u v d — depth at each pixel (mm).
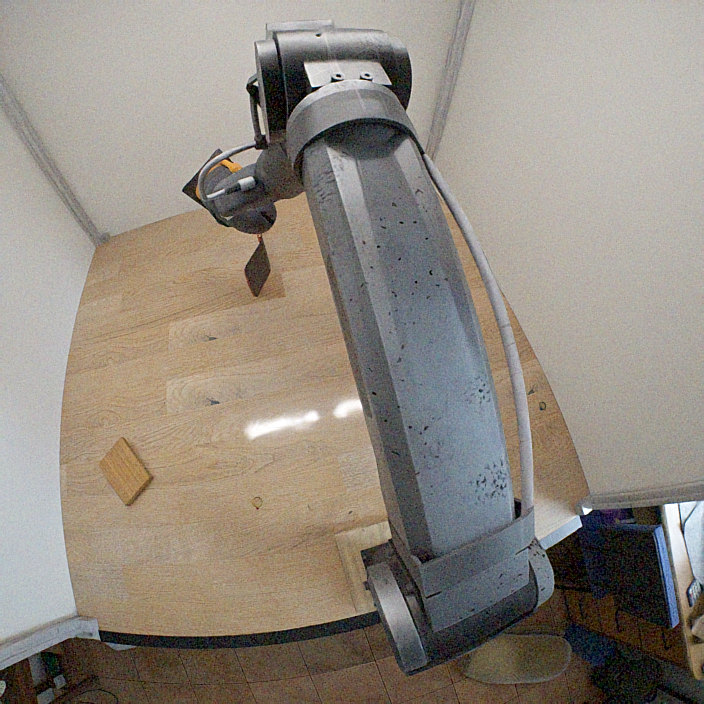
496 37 408
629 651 650
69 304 610
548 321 593
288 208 835
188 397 568
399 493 95
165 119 541
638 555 523
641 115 236
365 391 102
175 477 495
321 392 592
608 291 419
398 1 407
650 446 359
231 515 476
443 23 465
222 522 468
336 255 97
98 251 747
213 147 666
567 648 786
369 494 510
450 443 93
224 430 545
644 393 371
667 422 324
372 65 94
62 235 577
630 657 632
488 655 855
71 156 490
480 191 703
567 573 1055
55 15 200
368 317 94
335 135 95
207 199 220
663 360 327
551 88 365
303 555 454
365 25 460
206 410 560
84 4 214
